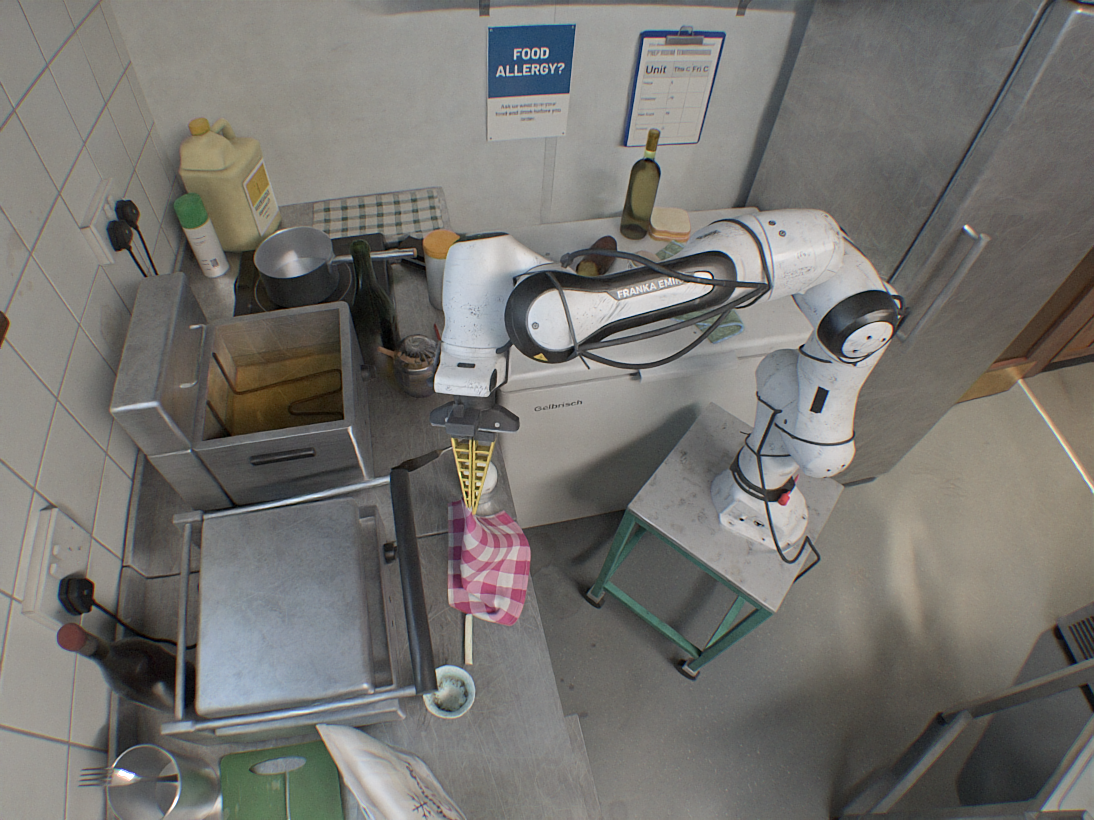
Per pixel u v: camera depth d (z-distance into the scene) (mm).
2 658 576
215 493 950
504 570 965
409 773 569
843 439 939
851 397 911
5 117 696
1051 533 1999
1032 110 837
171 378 805
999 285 1246
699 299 638
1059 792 784
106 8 1008
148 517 969
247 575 767
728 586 1216
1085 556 1938
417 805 525
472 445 791
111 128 1033
